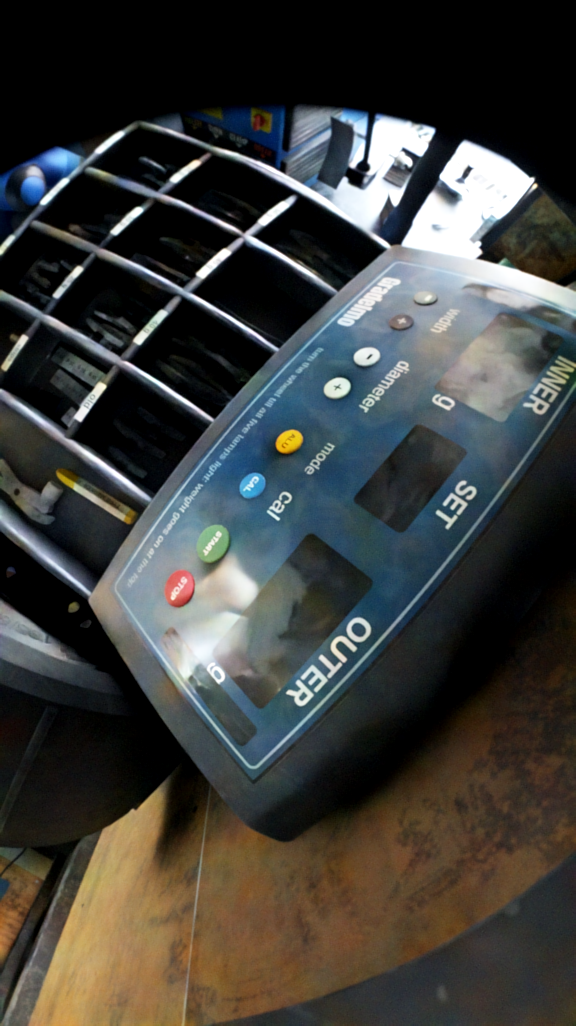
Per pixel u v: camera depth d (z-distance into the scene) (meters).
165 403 0.303
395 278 0.210
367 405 0.212
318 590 0.214
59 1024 0.278
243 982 0.177
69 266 0.243
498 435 0.170
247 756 0.222
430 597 0.184
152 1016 0.198
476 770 0.174
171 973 0.235
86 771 0.319
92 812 0.388
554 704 0.153
